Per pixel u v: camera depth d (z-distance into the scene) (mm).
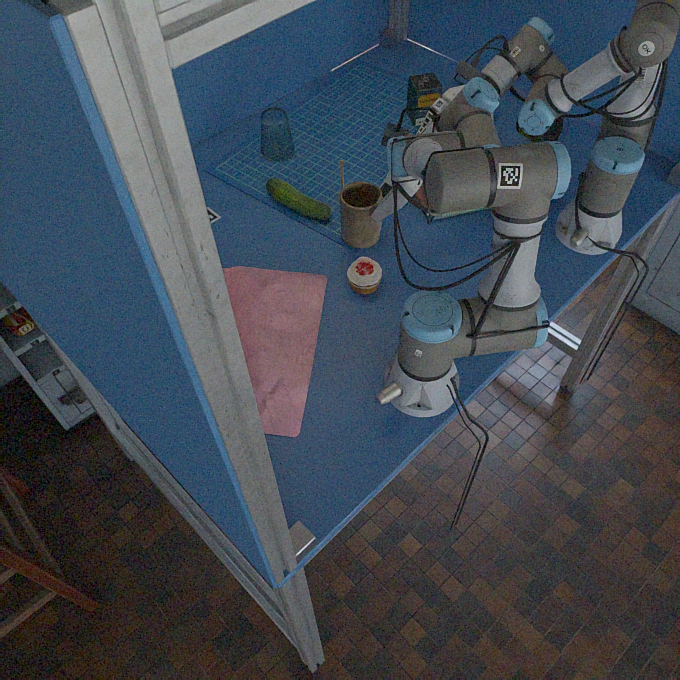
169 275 356
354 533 1835
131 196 306
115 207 314
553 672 1603
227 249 1279
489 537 1818
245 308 1162
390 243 1278
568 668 1608
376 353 1111
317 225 1311
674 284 2137
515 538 1814
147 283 360
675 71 1297
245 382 487
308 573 1769
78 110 267
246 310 1158
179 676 1619
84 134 281
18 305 1579
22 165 420
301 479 969
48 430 2070
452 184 761
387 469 976
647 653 1625
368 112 1554
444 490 1909
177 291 368
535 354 2206
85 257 450
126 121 279
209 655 1647
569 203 1250
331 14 1565
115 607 1726
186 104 1406
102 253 400
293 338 1127
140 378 609
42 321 1068
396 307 1174
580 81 1061
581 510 1860
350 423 1027
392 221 1317
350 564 1781
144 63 269
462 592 1727
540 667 1611
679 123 1354
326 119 1541
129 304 434
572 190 1362
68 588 1572
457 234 1289
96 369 875
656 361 2176
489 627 1672
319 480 968
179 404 530
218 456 542
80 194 351
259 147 1479
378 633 1670
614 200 1155
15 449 2030
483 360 1096
